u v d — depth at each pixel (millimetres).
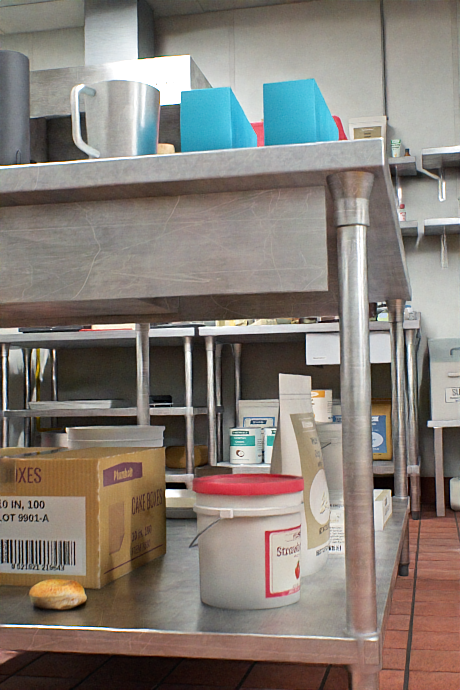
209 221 1332
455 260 4788
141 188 1299
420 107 4871
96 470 1544
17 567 1570
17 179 1309
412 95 4883
